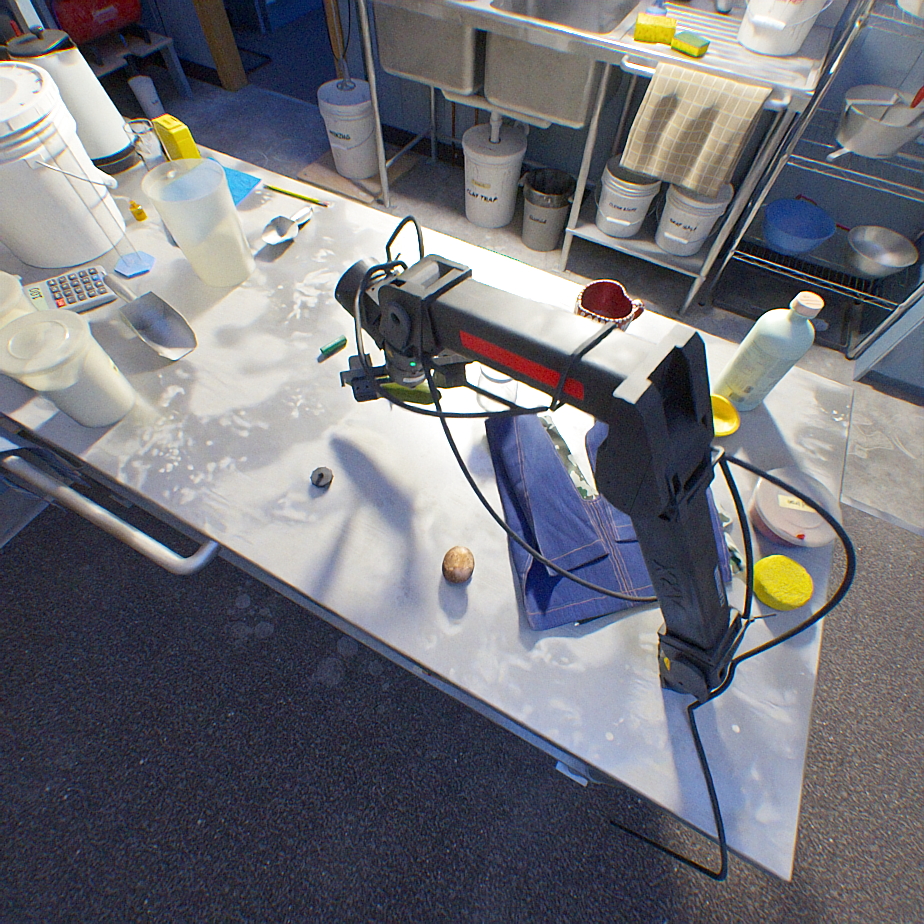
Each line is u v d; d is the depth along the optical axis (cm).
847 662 146.7
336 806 124.1
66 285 87.2
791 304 66.3
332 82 245.5
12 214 81.8
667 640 49.7
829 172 200.4
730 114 147.8
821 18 167.5
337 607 61.8
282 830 121.2
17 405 75.8
